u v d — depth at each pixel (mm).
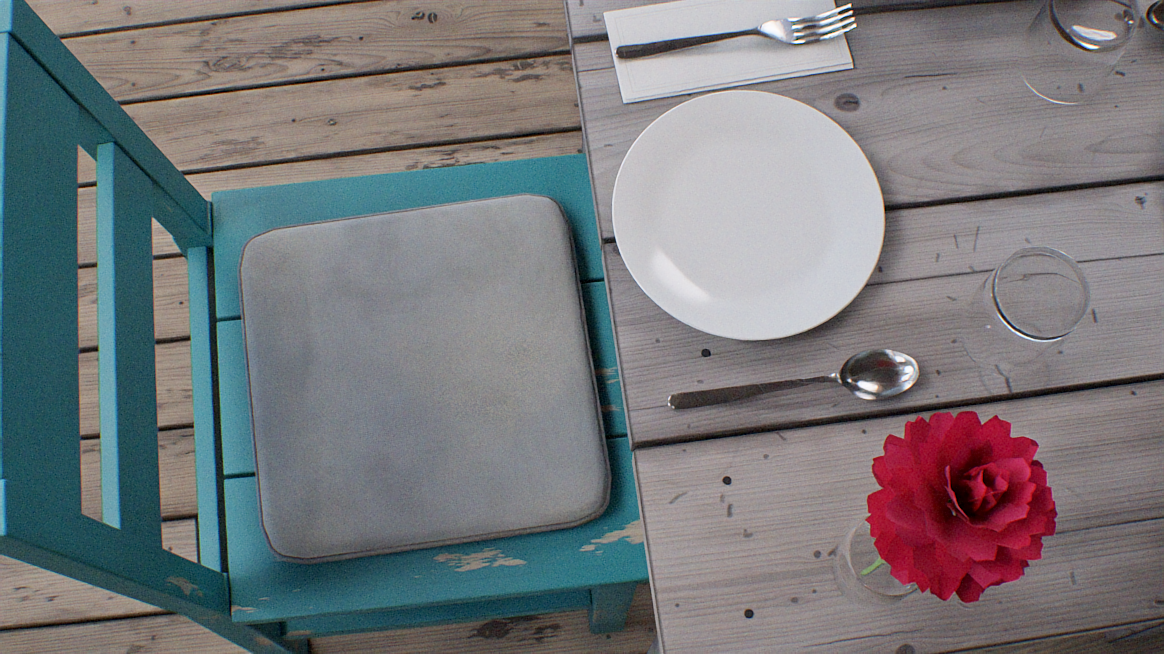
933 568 889
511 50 2085
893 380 1149
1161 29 1245
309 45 2084
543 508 1391
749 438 1137
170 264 1981
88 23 2092
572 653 1832
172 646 1826
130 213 1299
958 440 899
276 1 2105
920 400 1148
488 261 1465
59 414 1093
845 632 1092
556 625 1842
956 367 1156
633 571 1404
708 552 1110
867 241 1170
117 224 1264
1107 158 1215
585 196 1520
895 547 906
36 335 1073
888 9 1258
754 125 1205
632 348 1157
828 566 1107
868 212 1178
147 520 1235
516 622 1843
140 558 1200
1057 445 1138
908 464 916
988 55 1242
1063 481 1130
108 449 1197
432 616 1650
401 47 2085
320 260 1464
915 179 1206
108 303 1235
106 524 1143
